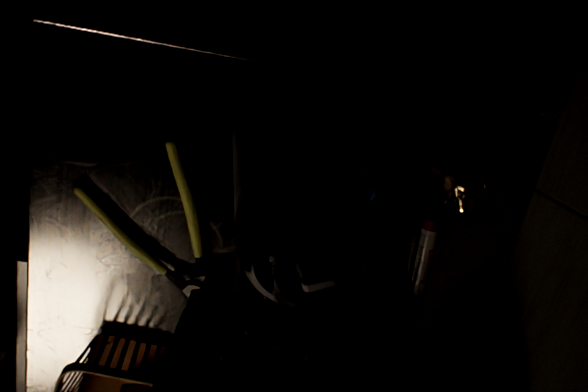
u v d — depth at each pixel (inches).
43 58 16.05
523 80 18.14
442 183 19.19
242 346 20.72
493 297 21.53
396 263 20.19
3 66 41.28
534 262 19.23
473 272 20.76
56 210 17.83
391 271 20.29
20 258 20.85
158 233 18.57
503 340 20.45
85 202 17.42
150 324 19.87
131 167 17.60
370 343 21.42
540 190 19.47
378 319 8.12
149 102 16.90
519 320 19.64
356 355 19.60
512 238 20.41
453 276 20.72
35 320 19.23
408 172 18.87
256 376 4.71
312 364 4.94
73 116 16.78
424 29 16.80
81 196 17.33
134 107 16.90
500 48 17.63
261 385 4.60
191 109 17.14
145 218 18.31
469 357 22.30
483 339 21.83
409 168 18.82
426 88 17.83
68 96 16.54
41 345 19.64
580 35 17.80
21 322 21.62
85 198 17.35
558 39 17.76
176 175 17.42
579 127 17.84
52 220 17.94
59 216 17.92
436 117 18.25
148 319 19.78
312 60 17.04
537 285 18.89
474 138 18.70
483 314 21.57
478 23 17.25
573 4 17.39
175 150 17.17
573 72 18.25
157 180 17.87
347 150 18.29
